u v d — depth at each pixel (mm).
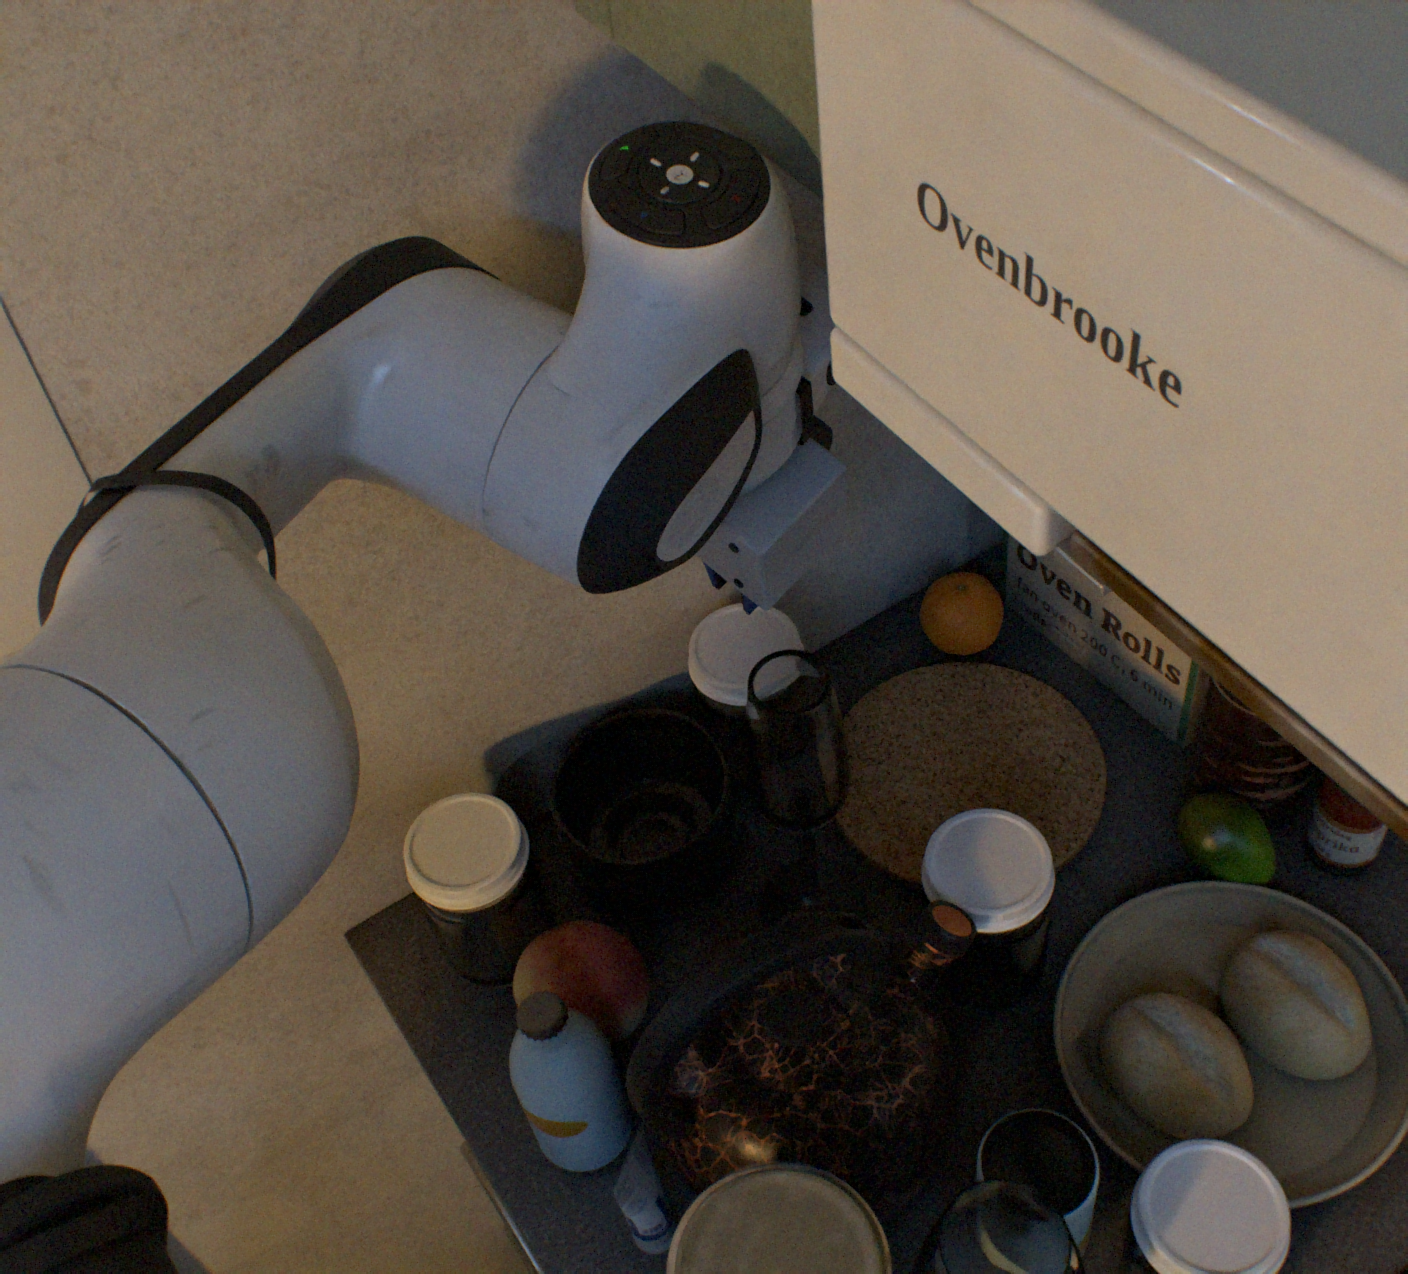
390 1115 1305
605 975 1000
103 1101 1092
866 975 897
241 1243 1299
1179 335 287
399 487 682
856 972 909
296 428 615
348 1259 1412
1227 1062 944
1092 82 276
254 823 465
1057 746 1144
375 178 778
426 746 1052
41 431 760
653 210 618
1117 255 291
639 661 1122
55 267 717
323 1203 1331
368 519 907
